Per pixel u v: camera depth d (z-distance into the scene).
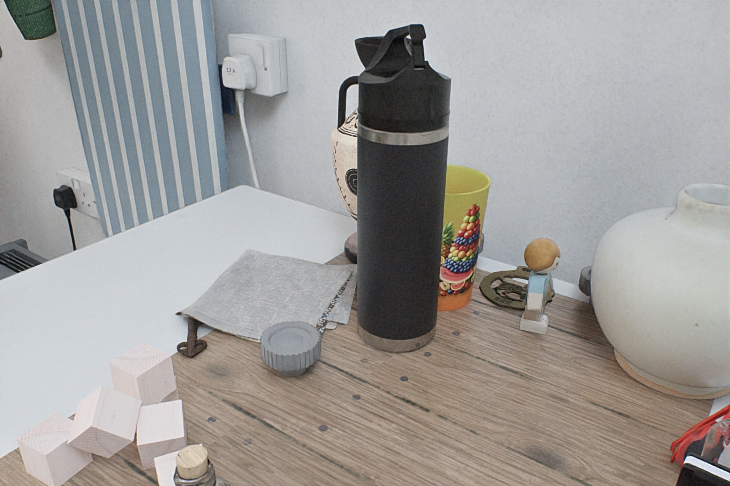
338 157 0.646
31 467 0.423
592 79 0.717
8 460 0.440
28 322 0.596
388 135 0.470
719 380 0.468
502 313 0.614
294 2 0.925
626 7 0.670
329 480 0.426
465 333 0.583
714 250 0.454
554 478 0.429
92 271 0.686
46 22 1.212
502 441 0.460
